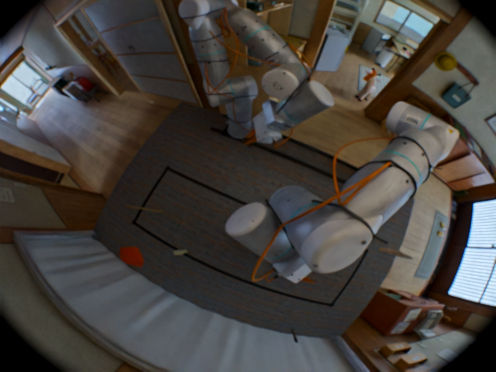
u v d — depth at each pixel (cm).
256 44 35.0
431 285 130.9
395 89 131.0
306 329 63.0
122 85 235.3
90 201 135.9
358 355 39.5
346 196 21.3
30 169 115.7
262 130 54.7
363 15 187.2
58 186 105.4
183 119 103.0
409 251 146.2
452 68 52.3
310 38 123.9
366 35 247.0
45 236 41.8
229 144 96.9
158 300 59.5
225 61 45.8
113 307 37.6
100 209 135.8
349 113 204.3
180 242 81.1
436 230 150.1
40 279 20.5
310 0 73.6
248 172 91.9
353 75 234.0
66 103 240.8
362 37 260.6
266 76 35.9
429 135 18.5
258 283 74.4
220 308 69.5
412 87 112.6
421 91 108.3
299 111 40.9
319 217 21.3
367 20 196.9
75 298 28.0
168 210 86.1
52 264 33.8
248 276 75.7
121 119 207.6
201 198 88.0
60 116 227.7
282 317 67.0
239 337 51.3
